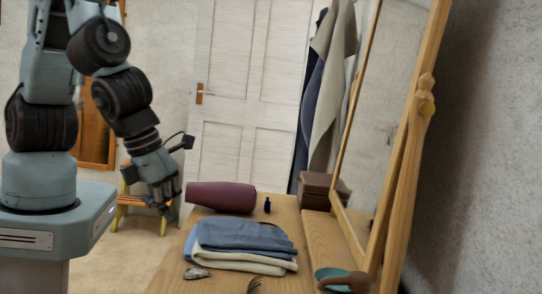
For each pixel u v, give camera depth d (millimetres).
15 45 3361
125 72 722
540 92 530
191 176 3280
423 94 639
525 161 544
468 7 767
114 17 720
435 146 837
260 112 3190
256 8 3071
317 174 1386
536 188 515
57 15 816
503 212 579
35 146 906
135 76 724
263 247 926
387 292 690
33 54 839
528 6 578
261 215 1220
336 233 1091
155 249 2956
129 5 3295
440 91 846
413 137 651
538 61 542
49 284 953
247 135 3220
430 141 865
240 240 950
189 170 3273
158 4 3289
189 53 3343
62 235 882
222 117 3202
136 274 2601
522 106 565
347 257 956
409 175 657
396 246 674
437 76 871
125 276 2563
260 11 3074
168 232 3260
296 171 2088
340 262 926
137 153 741
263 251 927
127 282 2501
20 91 899
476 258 634
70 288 2370
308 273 908
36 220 876
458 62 780
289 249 940
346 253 977
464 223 684
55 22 826
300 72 3150
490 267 594
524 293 513
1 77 3403
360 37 1739
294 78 3158
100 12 698
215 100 3183
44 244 878
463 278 665
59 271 971
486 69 674
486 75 672
